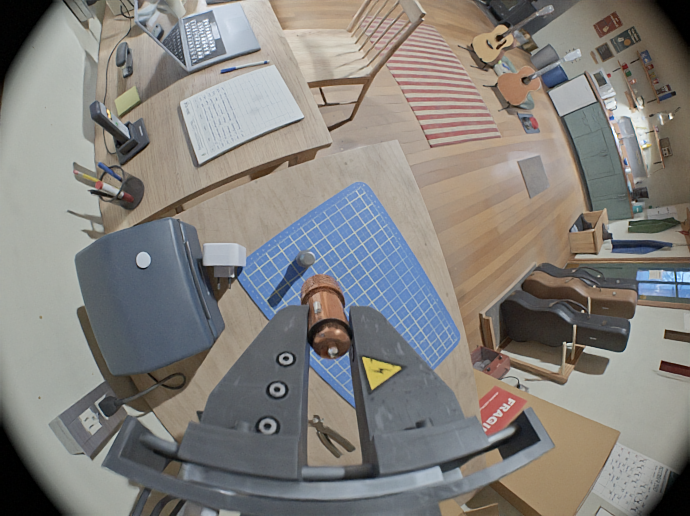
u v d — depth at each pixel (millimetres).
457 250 1577
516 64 2261
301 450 52
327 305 110
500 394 1041
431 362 489
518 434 56
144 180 389
